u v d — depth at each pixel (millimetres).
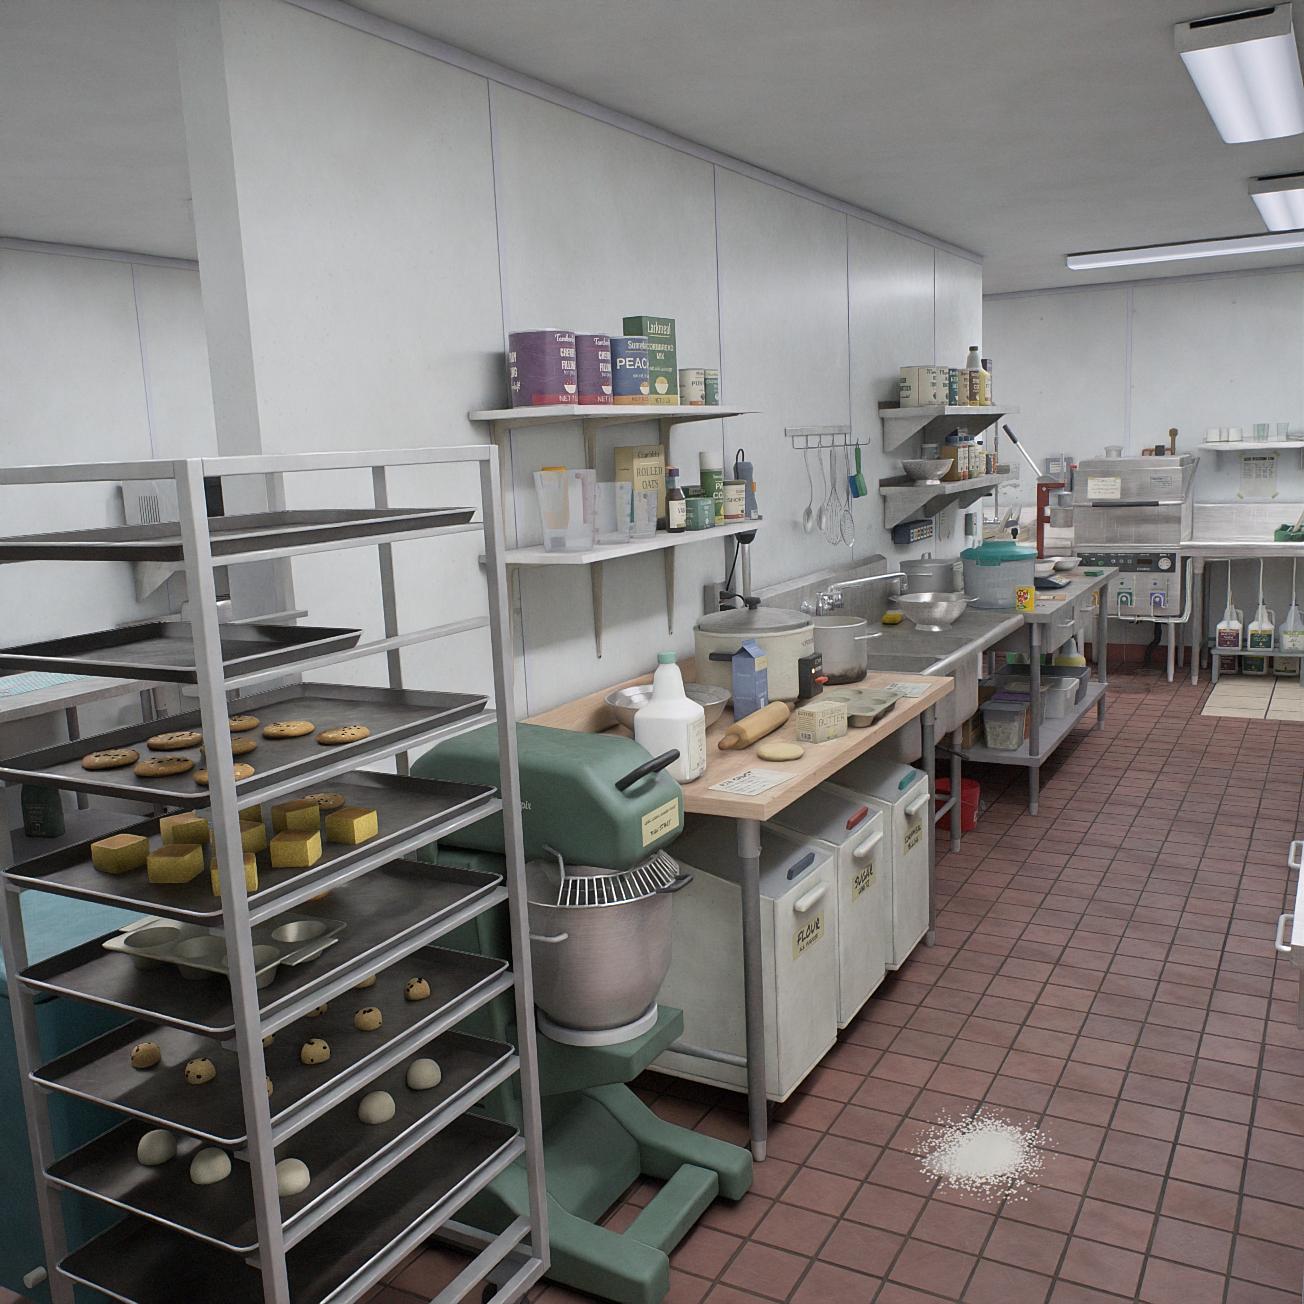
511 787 2205
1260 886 4541
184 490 1569
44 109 3211
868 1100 3215
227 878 1656
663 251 3763
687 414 3530
